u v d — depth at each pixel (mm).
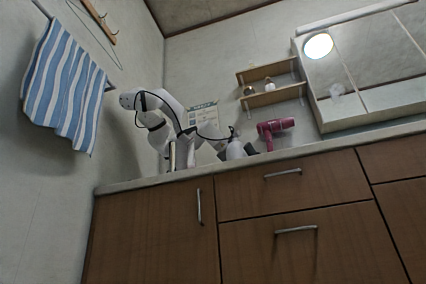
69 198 889
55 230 809
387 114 1295
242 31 2033
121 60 1454
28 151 779
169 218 871
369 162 769
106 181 1099
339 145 810
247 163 872
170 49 2193
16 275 669
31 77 769
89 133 925
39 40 836
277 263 711
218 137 1138
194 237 814
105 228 925
